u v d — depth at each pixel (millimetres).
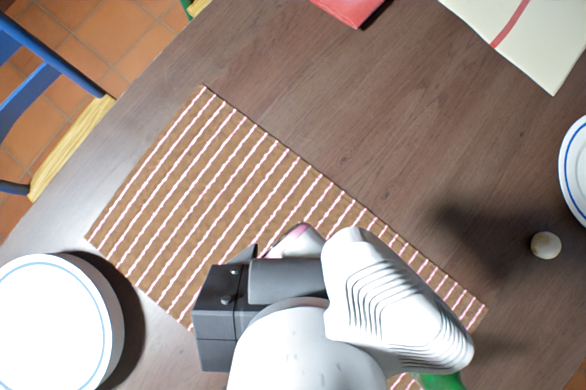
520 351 549
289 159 576
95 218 571
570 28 605
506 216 571
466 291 556
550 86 593
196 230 565
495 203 573
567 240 567
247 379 126
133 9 1405
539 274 561
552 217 571
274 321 150
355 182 577
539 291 559
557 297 558
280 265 189
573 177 562
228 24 604
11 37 612
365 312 133
